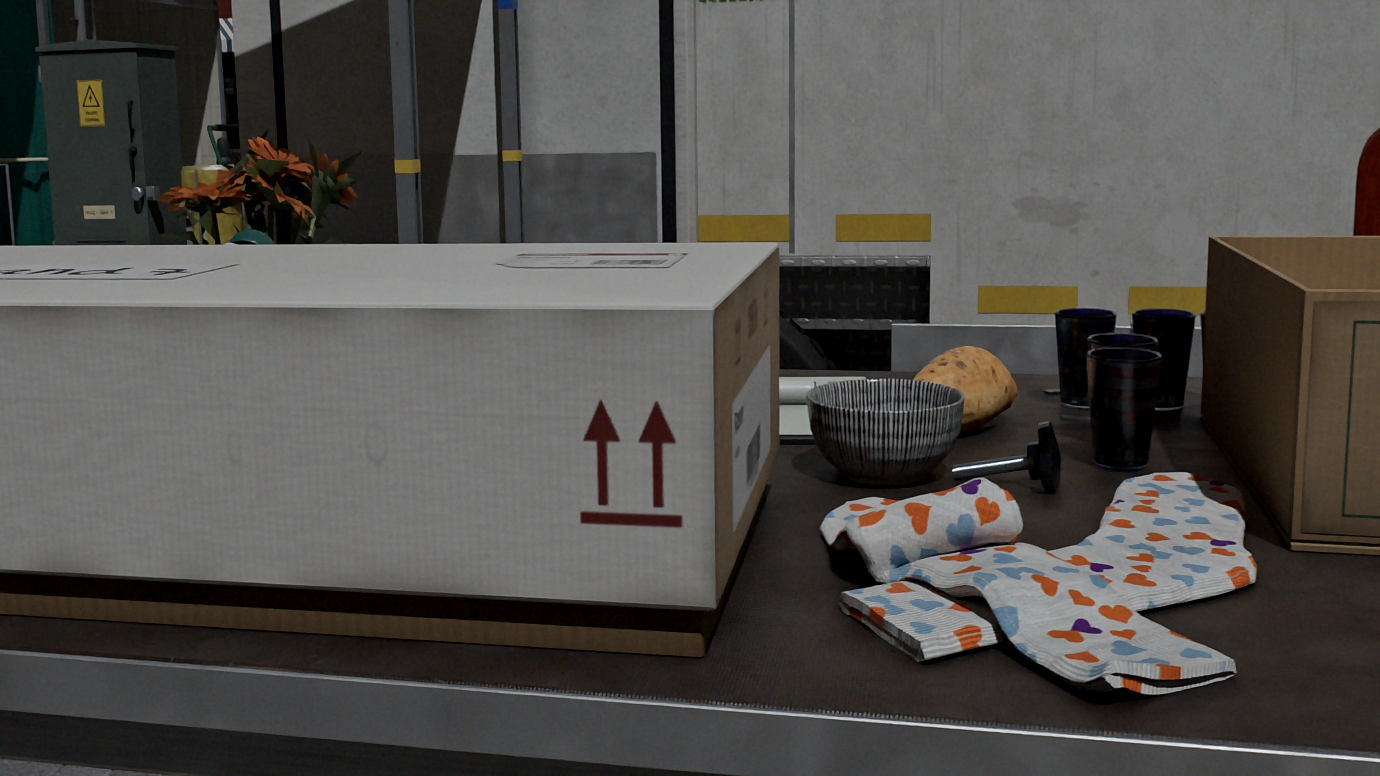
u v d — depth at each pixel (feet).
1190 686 1.721
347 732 1.840
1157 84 8.180
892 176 8.616
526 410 1.826
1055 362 8.546
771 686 1.759
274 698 1.858
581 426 1.813
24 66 24.446
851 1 8.514
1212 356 3.027
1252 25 8.013
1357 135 7.973
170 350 1.926
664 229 8.268
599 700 1.747
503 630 1.909
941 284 8.647
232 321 1.898
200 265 2.395
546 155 8.482
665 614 1.854
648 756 1.743
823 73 8.619
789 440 3.049
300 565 1.933
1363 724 1.613
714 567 1.804
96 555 2.002
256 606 1.986
